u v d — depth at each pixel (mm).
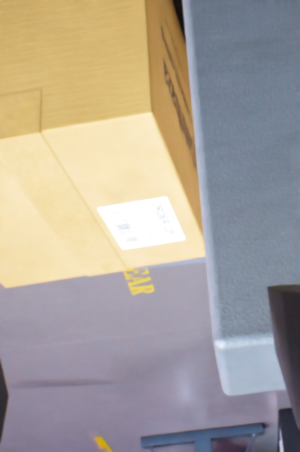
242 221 293
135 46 757
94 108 726
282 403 3879
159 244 931
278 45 336
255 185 301
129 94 729
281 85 325
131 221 876
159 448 4366
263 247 287
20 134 722
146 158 775
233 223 293
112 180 802
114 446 4225
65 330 2799
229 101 322
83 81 744
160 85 785
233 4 349
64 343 2902
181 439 4103
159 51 816
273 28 341
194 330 2933
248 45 336
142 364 3185
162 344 3019
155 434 4110
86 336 2868
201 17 345
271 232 290
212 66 331
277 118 317
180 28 1042
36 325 2733
